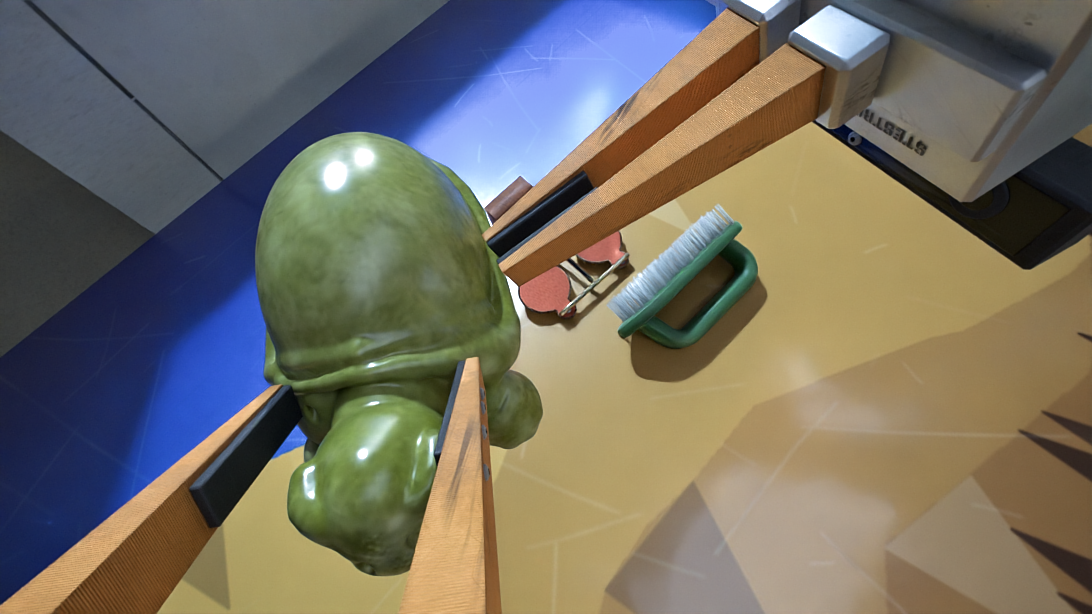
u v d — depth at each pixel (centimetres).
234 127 76.3
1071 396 37.3
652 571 35.7
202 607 39.2
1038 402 37.4
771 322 44.0
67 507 45.4
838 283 44.9
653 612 34.5
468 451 7.2
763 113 10.3
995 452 36.2
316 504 8.2
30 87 56.5
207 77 70.1
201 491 7.5
